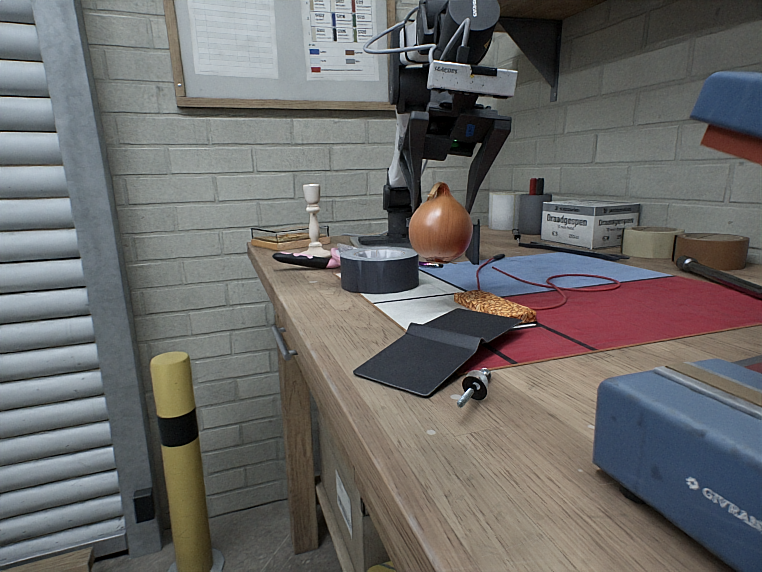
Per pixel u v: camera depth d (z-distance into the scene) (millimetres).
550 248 1036
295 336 600
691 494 233
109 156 1251
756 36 830
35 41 1114
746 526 211
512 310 571
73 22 1100
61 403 1306
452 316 550
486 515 264
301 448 1328
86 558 1273
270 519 1540
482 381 401
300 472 1343
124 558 1413
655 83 1008
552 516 263
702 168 932
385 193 1094
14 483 1300
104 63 1207
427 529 255
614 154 1121
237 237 1394
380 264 706
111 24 1195
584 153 1206
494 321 529
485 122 562
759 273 786
